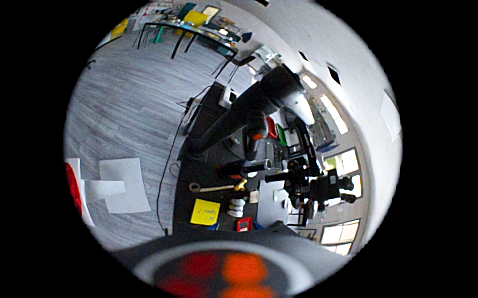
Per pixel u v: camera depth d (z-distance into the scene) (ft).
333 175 0.743
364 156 3.433
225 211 0.864
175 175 2.648
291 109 0.337
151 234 1.283
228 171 0.857
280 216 1.354
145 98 2.561
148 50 2.680
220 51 7.883
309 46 4.047
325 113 8.791
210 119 1.165
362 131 3.364
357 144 4.496
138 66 2.302
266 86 0.261
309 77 11.525
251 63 12.318
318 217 4.979
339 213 3.756
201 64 5.374
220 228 0.746
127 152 1.822
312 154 0.737
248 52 11.837
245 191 1.092
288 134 10.610
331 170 0.814
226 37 6.118
